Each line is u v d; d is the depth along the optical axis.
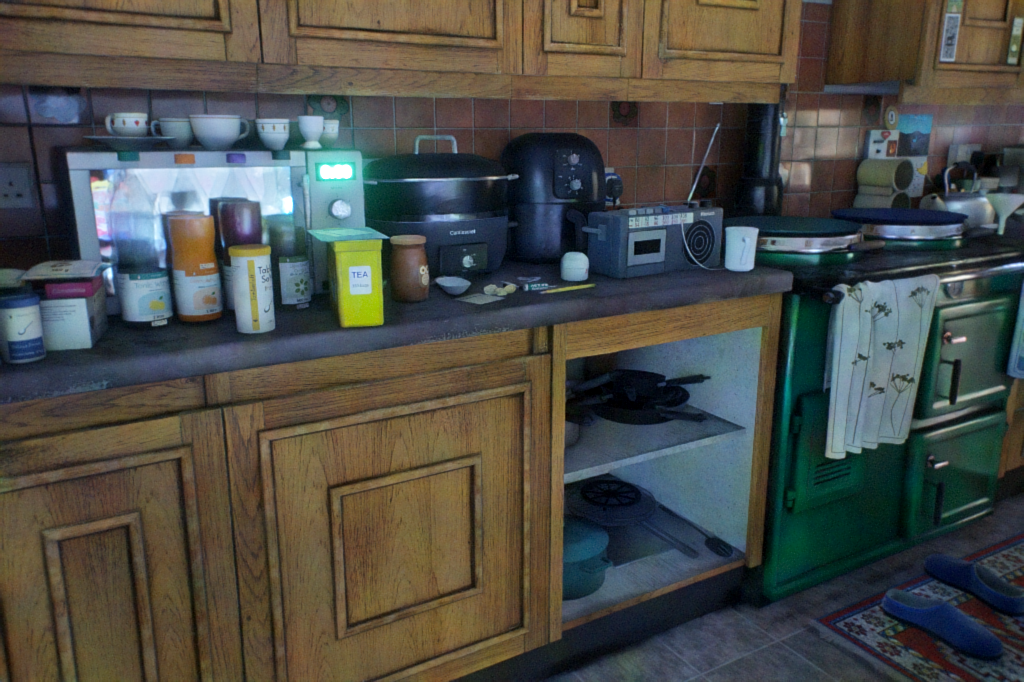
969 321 2.269
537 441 1.655
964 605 2.182
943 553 2.453
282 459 1.383
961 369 2.200
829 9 2.696
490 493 1.623
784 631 2.069
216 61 1.478
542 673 1.880
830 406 1.924
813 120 2.770
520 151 1.961
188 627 1.362
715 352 2.133
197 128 1.448
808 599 2.209
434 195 1.726
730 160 2.616
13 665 1.237
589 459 1.872
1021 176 3.187
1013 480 2.816
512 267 1.977
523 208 1.964
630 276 1.817
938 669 1.927
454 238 1.763
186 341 1.289
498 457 1.614
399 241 1.538
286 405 1.365
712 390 2.161
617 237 1.782
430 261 1.757
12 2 1.302
